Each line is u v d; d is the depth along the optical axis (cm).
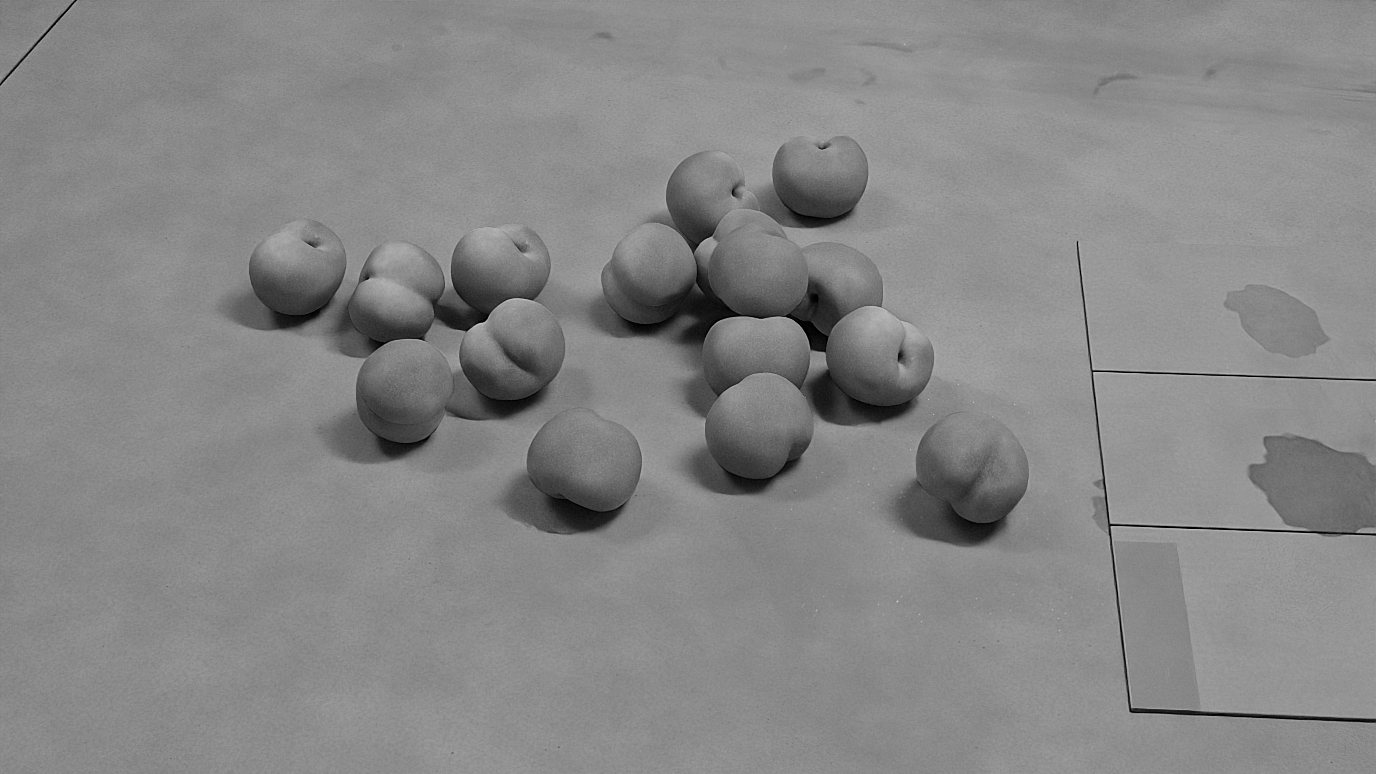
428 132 223.9
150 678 163.8
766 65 233.4
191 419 187.9
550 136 222.9
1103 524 175.6
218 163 219.9
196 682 163.4
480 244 193.6
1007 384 189.9
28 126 226.0
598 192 214.6
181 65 235.3
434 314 199.2
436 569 172.6
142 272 205.2
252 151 221.5
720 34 238.8
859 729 158.7
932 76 231.1
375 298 190.7
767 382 178.1
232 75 233.5
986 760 156.2
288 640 166.7
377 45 238.1
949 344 194.5
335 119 226.1
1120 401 187.2
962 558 172.7
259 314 199.7
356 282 203.4
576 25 240.9
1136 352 192.5
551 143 221.9
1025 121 223.8
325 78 232.7
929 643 165.4
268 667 164.5
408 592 170.6
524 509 178.1
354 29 241.0
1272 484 178.4
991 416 186.5
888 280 202.3
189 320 199.1
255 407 189.0
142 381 192.1
